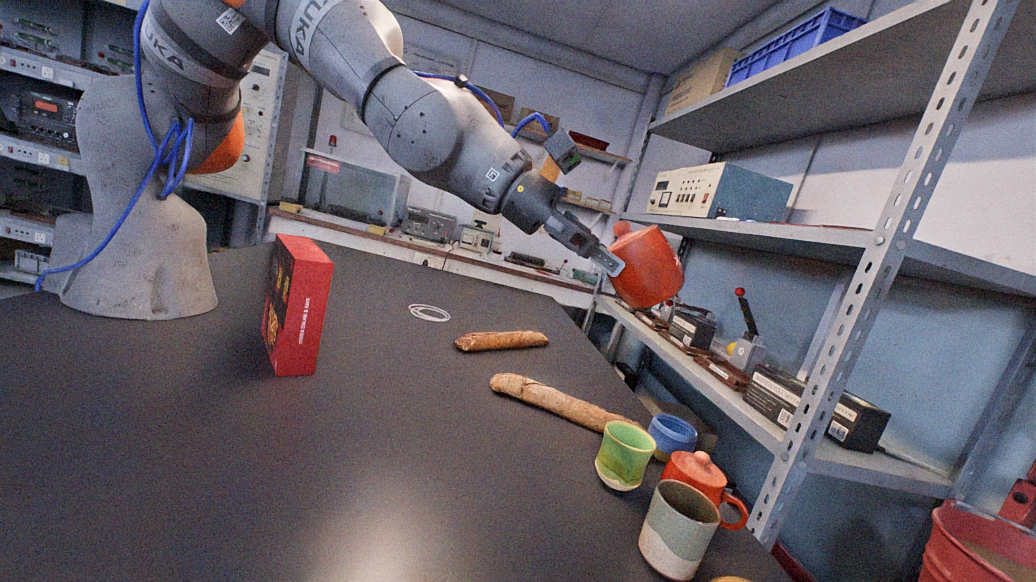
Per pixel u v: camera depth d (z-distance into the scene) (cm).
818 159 132.3
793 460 71.5
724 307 160.4
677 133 174.1
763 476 123.6
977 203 87.2
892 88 94.1
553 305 191.3
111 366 60.2
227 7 60.6
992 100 89.1
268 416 58.7
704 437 137.3
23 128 212.5
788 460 72.5
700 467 59.2
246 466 48.7
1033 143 80.6
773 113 126.3
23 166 252.1
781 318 131.4
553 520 53.6
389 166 278.9
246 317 89.1
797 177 137.7
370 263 174.4
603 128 286.0
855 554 93.9
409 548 43.7
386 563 41.3
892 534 87.8
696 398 163.7
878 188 109.9
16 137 209.1
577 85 278.4
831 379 68.7
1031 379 72.9
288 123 233.1
